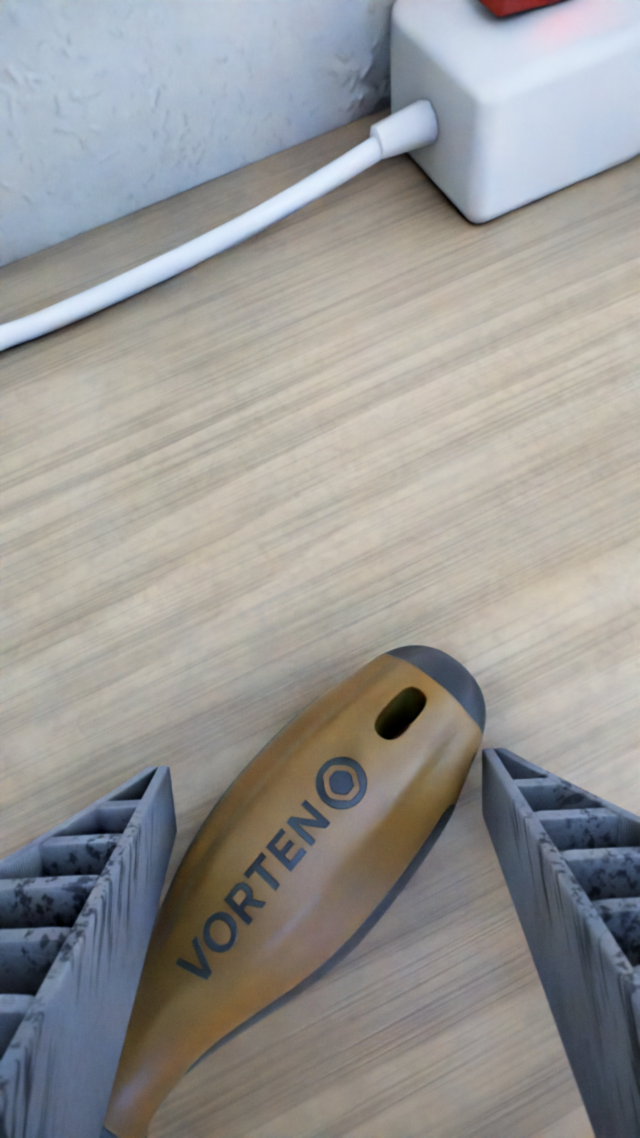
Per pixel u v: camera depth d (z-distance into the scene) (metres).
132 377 0.201
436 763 0.120
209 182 0.235
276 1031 0.128
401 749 0.118
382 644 0.158
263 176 0.233
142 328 0.209
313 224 0.220
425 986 0.129
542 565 0.162
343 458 0.181
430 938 0.132
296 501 0.177
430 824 0.118
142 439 0.191
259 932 0.108
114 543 0.178
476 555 0.165
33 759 0.156
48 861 0.108
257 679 0.158
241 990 0.109
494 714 0.148
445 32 0.187
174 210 0.231
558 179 0.207
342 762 0.116
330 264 0.212
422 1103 0.121
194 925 0.111
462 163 0.198
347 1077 0.124
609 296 0.194
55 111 0.201
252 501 0.179
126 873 0.103
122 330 0.210
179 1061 0.110
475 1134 0.119
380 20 0.219
